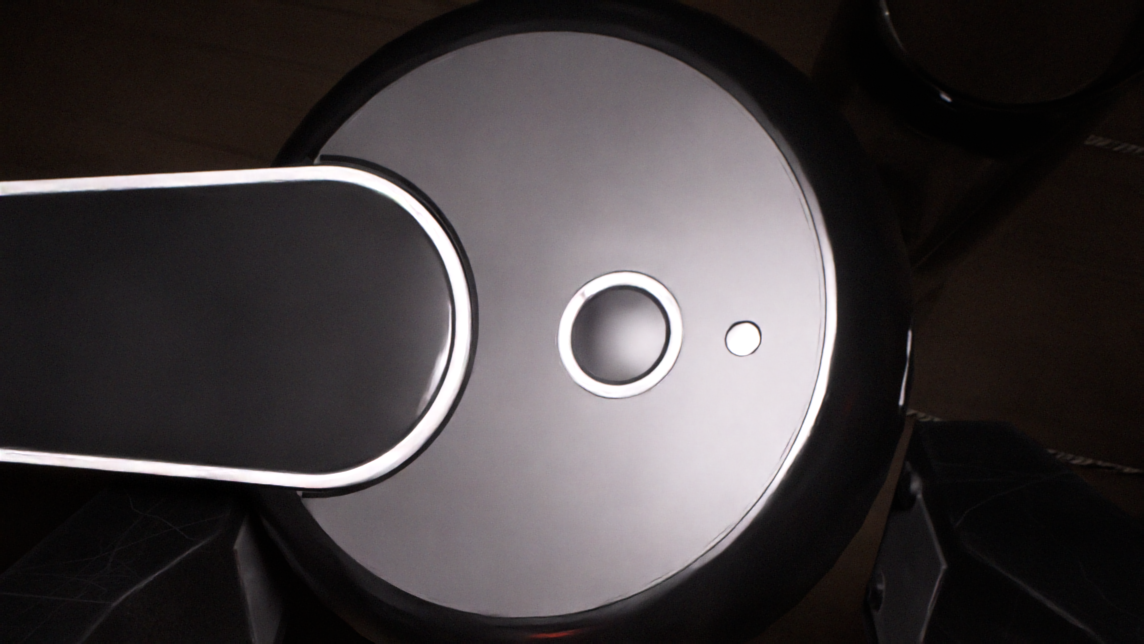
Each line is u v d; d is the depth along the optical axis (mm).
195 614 109
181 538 106
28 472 388
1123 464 329
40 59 389
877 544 341
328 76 372
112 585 102
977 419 336
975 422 110
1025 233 335
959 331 337
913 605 108
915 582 108
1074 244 333
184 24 381
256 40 376
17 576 104
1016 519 98
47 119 388
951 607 100
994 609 96
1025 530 97
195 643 111
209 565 108
